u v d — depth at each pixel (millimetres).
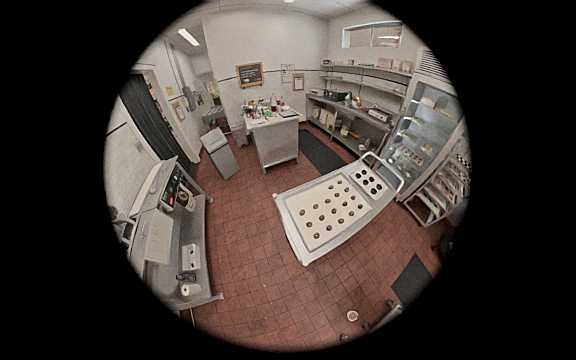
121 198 408
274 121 1318
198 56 2303
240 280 838
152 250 347
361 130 2250
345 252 998
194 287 547
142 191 596
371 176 675
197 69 2579
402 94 1045
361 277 769
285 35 1536
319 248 416
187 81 2106
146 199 554
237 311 592
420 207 1145
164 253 424
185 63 1911
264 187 1731
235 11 914
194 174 2018
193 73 2508
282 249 1096
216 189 1732
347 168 772
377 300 544
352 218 512
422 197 919
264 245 1132
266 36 1453
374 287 654
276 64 1931
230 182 1832
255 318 558
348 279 785
